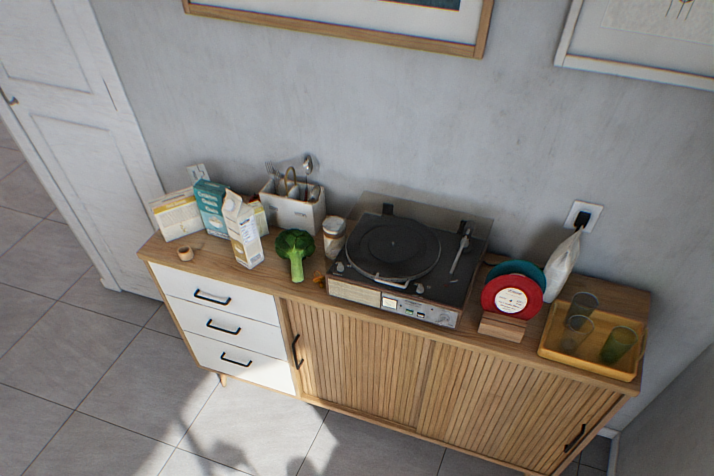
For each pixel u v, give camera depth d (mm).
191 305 1671
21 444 2079
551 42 1019
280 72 1281
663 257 1324
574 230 1352
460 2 1009
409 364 1543
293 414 2148
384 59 1163
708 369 1460
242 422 2128
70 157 1852
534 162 1237
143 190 1857
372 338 1500
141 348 2355
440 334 1327
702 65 951
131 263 2313
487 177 1315
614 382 1239
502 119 1179
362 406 1897
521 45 1042
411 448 2055
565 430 1500
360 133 1342
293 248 1391
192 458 2037
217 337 1794
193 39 1291
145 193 1867
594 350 1284
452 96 1177
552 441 1577
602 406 1343
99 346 2365
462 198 1395
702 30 906
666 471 1505
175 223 1506
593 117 1106
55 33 1425
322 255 1500
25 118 1765
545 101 1114
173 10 1246
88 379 2260
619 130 1109
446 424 1734
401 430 1881
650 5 905
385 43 1114
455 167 1325
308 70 1250
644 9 913
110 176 1859
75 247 2754
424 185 1405
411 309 1302
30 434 2105
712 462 1271
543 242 1419
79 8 1318
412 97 1212
